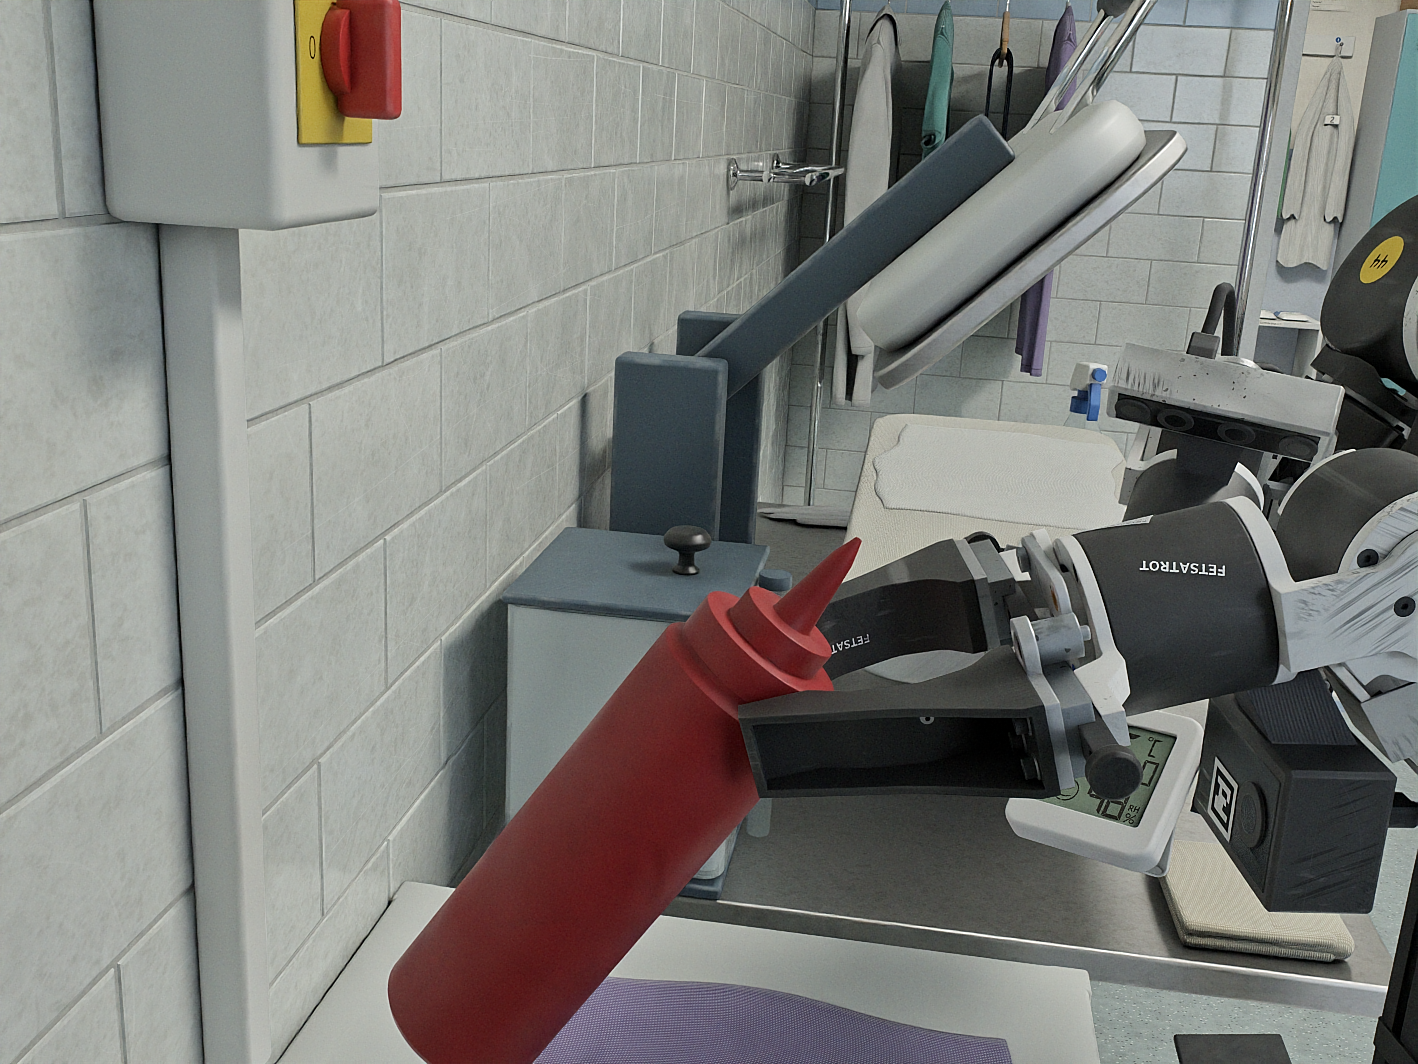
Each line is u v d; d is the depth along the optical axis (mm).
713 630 408
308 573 740
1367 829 406
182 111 507
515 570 1137
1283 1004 946
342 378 760
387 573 854
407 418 863
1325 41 6040
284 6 500
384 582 855
